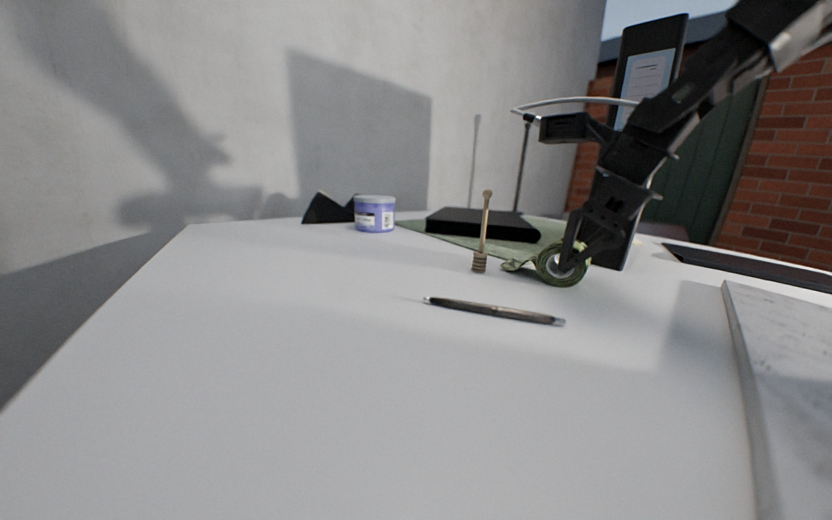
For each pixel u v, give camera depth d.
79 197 0.434
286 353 0.150
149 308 0.187
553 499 0.081
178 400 0.111
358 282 0.262
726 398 0.122
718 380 0.136
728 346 0.170
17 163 0.363
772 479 0.071
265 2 0.533
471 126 1.110
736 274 0.355
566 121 0.227
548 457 0.096
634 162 0.204
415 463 0.093
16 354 0.417
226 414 0.107
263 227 0.520
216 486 0.079
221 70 0.525
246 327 0.173
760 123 1.155
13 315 0.404
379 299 0.227
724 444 0.096
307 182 0.728
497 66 1.107
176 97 0.490
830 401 0.100
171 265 0.281
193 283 0.237
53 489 0.068
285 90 0.621
